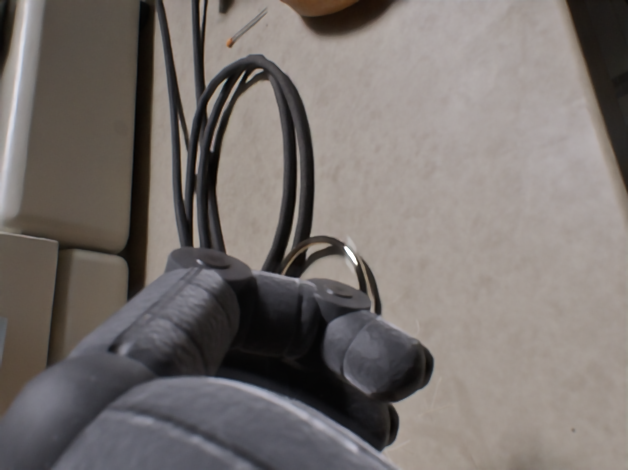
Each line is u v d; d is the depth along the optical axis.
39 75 0.293
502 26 0.163
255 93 0.258
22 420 0.051
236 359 0.109
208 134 0.267
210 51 0.301
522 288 0.142
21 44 0.296
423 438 0.155
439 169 0.169
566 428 0.128
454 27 0.176
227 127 0.271
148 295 0.079
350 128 0.204
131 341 0.063
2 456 0.051
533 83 0.152
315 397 0.107
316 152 0.215
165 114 0.328
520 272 0.143
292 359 0.113
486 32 0.167
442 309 0.159
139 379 0.056
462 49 0.172
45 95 0.292
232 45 0.284
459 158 0.165
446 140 0.170
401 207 0.178
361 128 0.199
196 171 0.285
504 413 0.139
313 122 0.221
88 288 0.276
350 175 0.198
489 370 0.144
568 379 0.129
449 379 0.152
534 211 0.144
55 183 0.281
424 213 0.170
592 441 0.123
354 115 0.203
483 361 0.146
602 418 0.123
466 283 0.154
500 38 0.163
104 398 0.052
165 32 0.344
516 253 0.145
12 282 0.251
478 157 0.160
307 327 0.100
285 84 0.229
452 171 0.166
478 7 0.171
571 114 0.142
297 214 0.217
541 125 0.147
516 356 0.140
